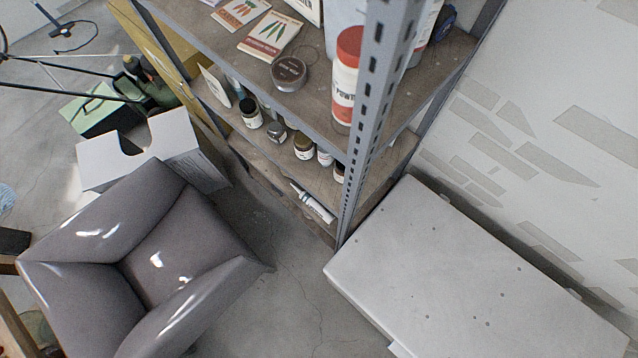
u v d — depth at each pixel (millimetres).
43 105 2247
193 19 648
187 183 1528
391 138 541
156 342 979
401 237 978
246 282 1310
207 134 2134
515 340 858
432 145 1015
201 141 1612
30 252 1094
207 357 1584
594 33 485
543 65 576
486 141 825
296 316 1659
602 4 452
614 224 729
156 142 1418
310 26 637
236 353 1590
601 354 842
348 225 973
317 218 1342
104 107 1895
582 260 906
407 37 257
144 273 1280
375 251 961
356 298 906
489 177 928
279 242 1823
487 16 576
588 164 661
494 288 914
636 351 968
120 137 1500
